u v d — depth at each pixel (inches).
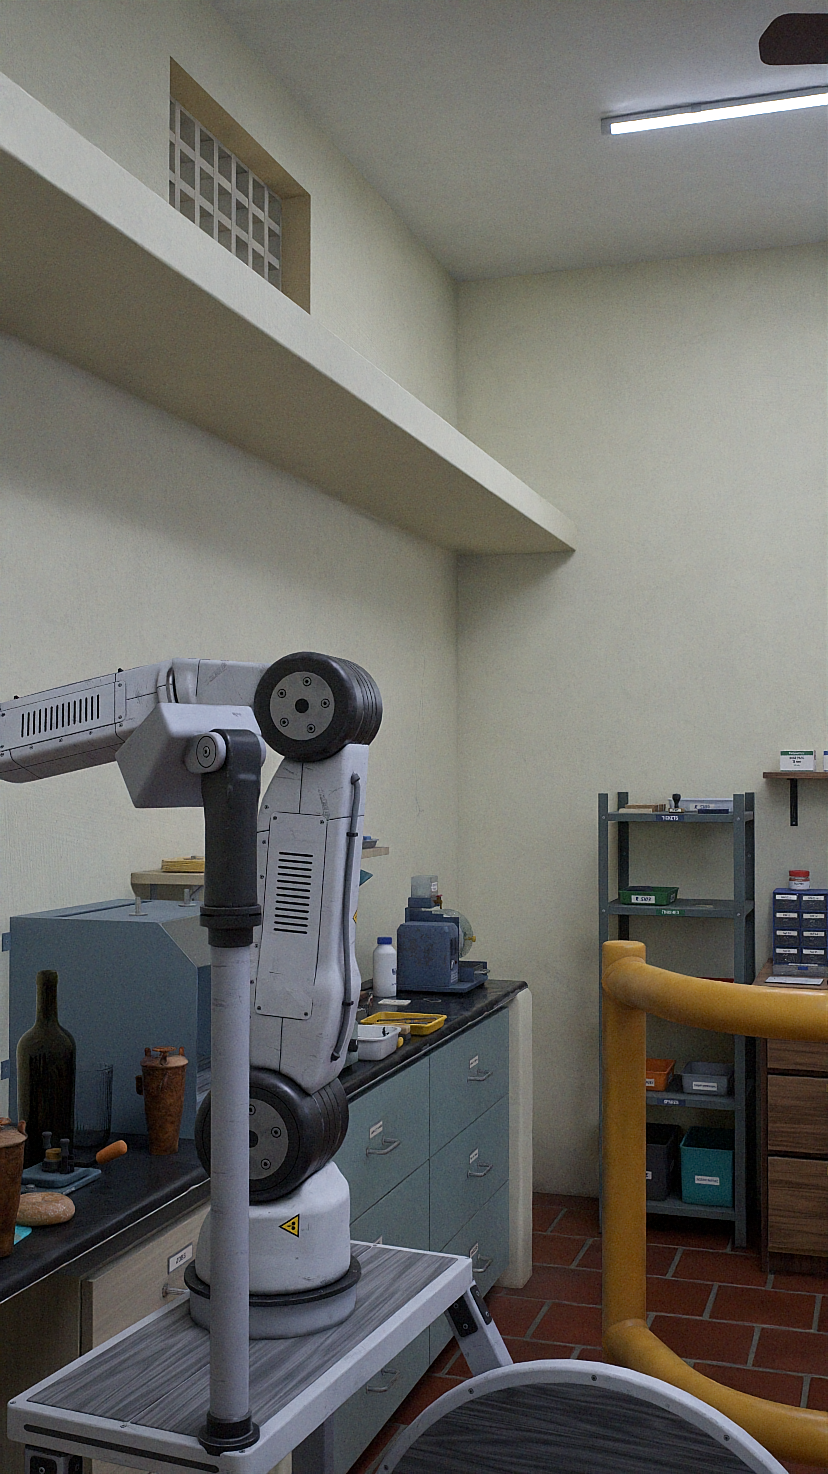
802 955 173.40
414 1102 121.11
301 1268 55.51
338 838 56.41
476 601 190.66
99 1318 74.83
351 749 56.80
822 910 170.72
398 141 149.42
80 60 102.83
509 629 189.16
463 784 190.69
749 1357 133.98
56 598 99.40
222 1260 46.58
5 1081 93.30
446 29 126.89
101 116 105.53
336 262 150.28
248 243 137.08
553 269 187.48
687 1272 156.48
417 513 159.43
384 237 164.66
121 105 108.30
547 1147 186.10
